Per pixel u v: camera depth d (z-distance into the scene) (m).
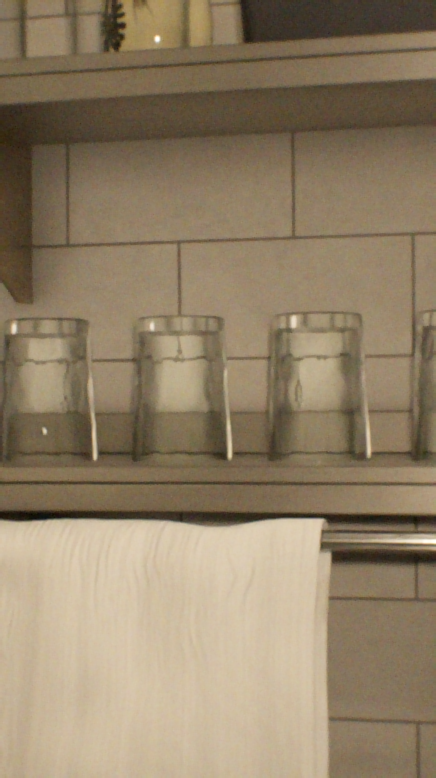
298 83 1.121
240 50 1.131
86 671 1.079
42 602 1.093
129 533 1.088
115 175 1.469
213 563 1.064
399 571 1.402
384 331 1.407
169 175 1.456
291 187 1.429
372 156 1.411
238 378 1.439
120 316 1.466
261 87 1.128
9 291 1.493
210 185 1.447
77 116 1.340
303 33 1.142
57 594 1.087
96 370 1.471
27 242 1.475
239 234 1.440
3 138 1.424
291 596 1.060
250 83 1.129
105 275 1.470
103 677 1.079
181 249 1.453
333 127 1.403
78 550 1.089
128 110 1.315
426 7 1.121
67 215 1.480
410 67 1.102
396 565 1.402
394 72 1.105
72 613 1.081
